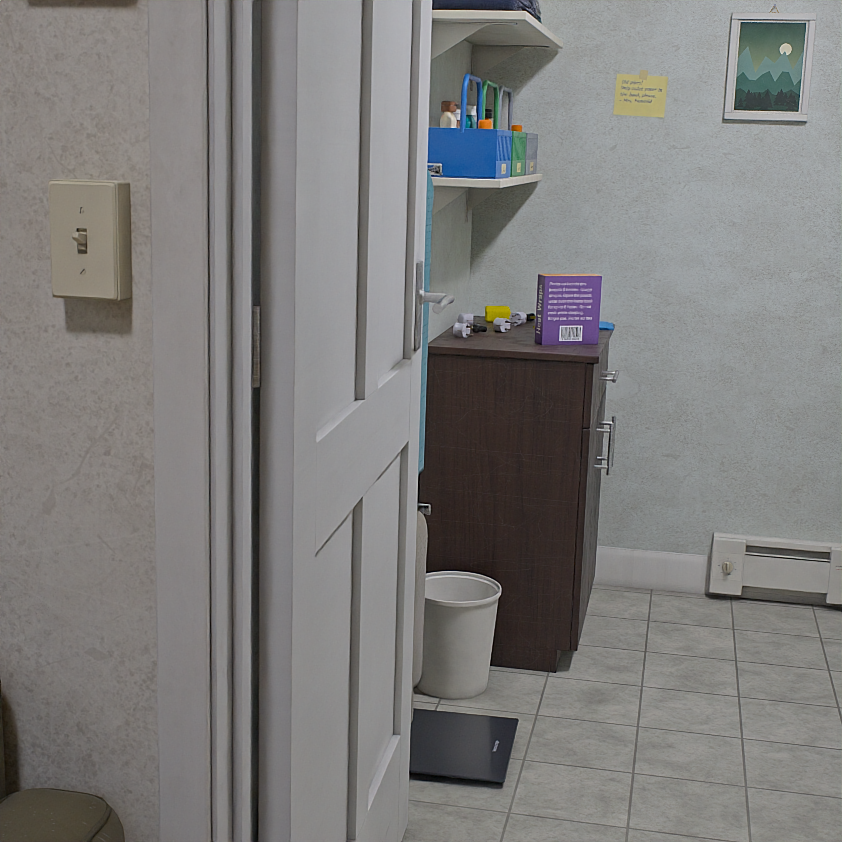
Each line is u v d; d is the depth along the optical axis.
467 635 3.005
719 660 3.334
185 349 1.303
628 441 3.797
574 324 3.190
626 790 2.643
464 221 3.639
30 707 1.439
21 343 1.352
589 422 3.080
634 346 3.738
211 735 1.400
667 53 3.559
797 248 3.594
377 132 1.789
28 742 1.448
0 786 1.397
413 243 2.135
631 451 3.802
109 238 1.272
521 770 2.714
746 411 3.712
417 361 2.238
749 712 3.030
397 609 2.271
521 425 3.112
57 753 1.444
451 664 3.022
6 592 1.415
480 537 3.189
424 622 3.023
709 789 2.658
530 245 3.739
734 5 3.500
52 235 1.283
